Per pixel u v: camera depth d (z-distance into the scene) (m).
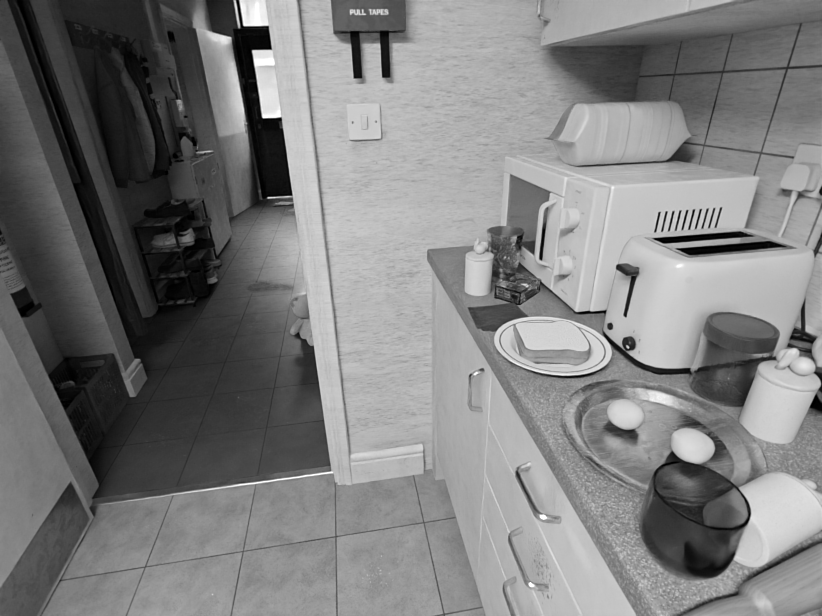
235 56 5.572
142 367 2.298
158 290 3.162
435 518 1.523
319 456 1.800
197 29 4.597
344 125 1.142
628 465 0.538
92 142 2.507
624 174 0.866
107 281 2.120
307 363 2.427
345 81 1.099
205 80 4.781
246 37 5.505
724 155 0.963
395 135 1.173
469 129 1.196
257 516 1.551
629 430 0.593
